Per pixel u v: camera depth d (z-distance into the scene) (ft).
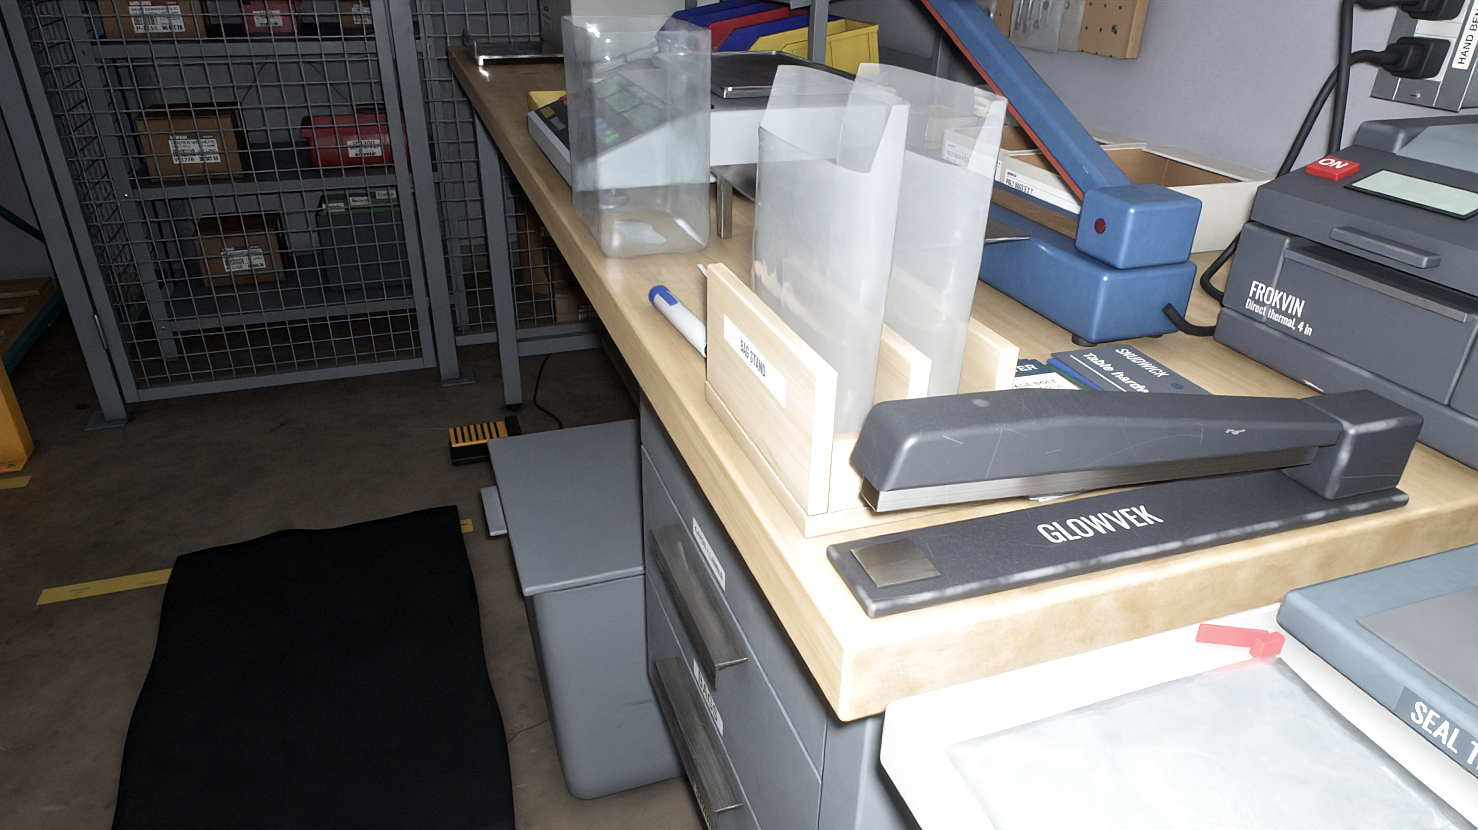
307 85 9.998
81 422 7.898
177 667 5.282
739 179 2.659
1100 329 2.079
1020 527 1.444
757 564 1.558
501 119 4.465
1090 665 1.213
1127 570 1.395
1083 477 1.360
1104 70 3.650
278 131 10.100
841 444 1.391
